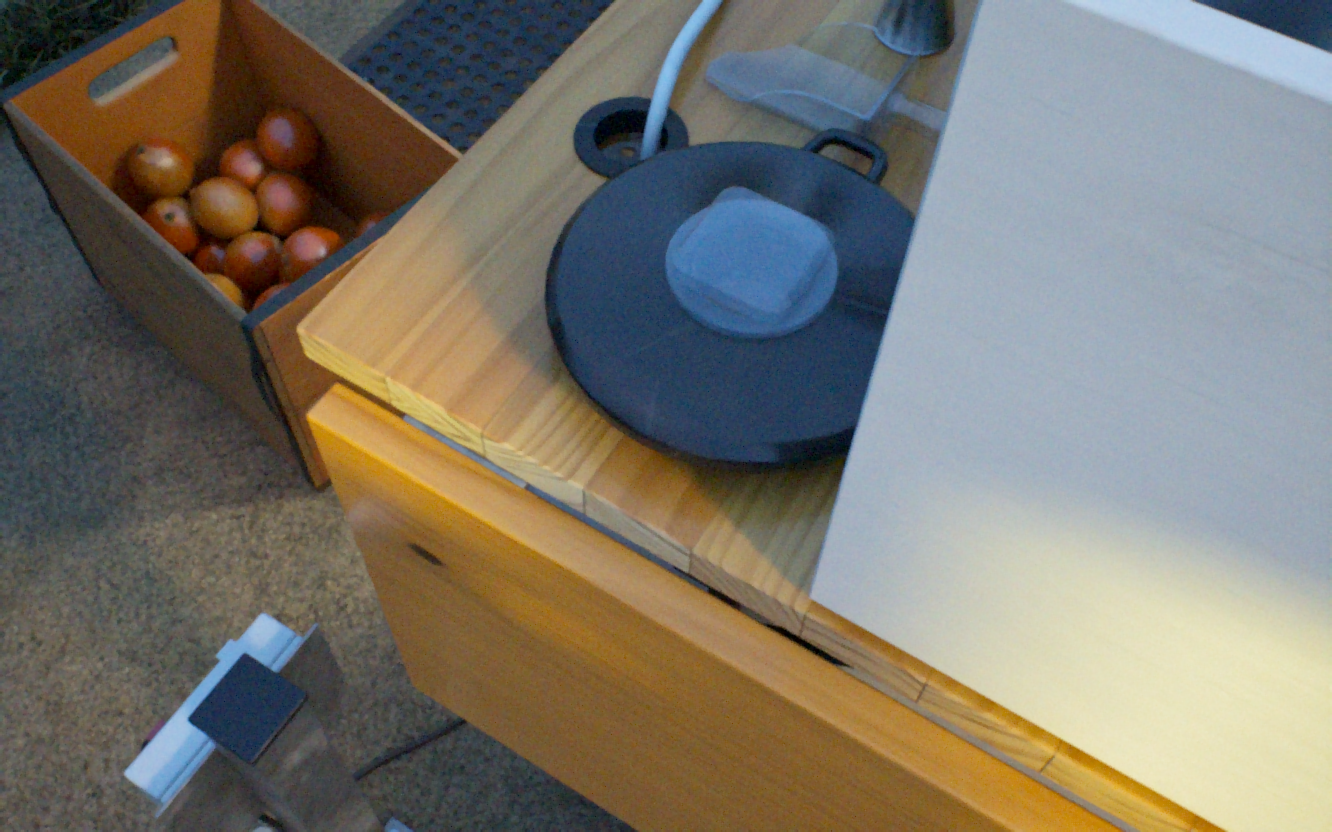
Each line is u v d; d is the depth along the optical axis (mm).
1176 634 334
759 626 460
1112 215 244
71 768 1342
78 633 1425
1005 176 251
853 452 355
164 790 830
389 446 498
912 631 414
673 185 506
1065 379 285
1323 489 267
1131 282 254
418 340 500
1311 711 327
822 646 452
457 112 1873
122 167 1587
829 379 456
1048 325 276
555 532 479
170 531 1496
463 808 1328
